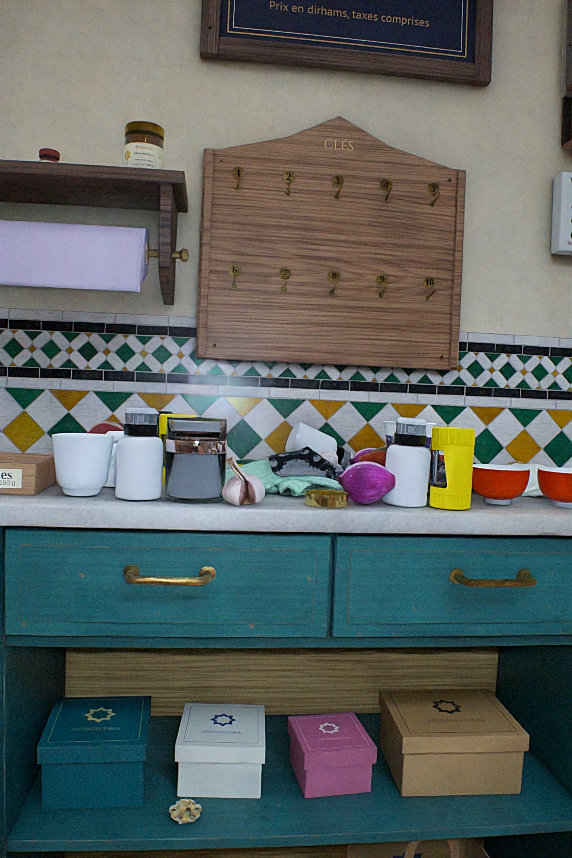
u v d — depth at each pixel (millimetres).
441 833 913
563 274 1289
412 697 1120
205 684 1231
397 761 1021
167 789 986
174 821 909
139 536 826
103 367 1200
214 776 968
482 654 1288
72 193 1103
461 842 1113
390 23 1218
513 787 1002
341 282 1220
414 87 1240
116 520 810
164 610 831
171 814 904
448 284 1243
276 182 1199
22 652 913
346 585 858
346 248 1218
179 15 1186
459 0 1230
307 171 1204
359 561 856
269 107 1212
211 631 842
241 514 827
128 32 1177
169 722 1197
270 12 1193
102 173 1020
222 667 1233
